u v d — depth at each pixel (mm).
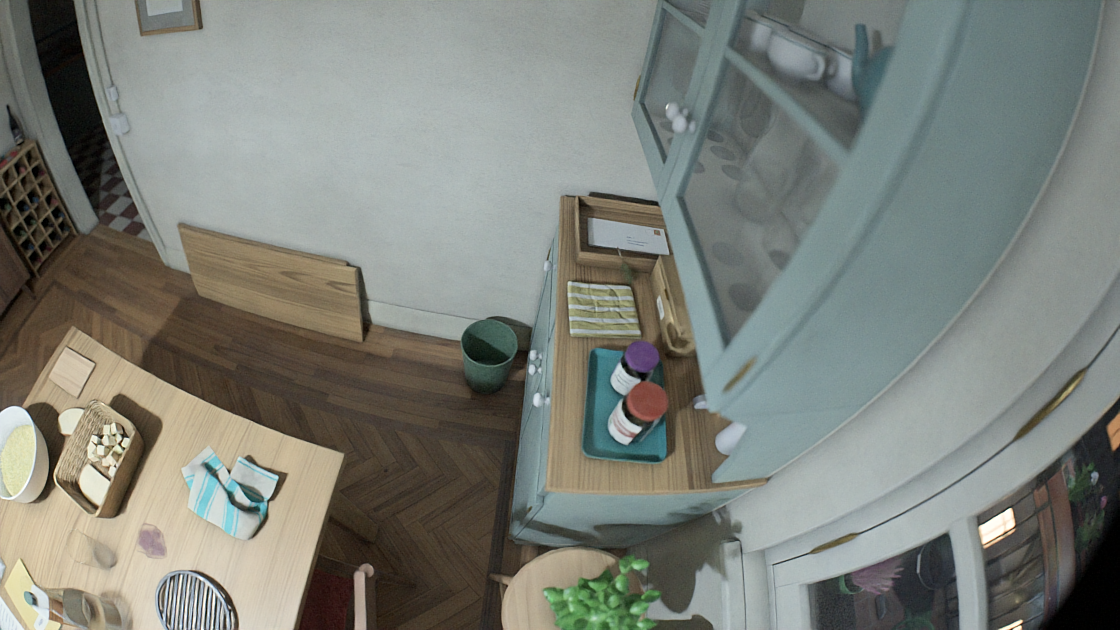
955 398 267
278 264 1575
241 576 429
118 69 1128
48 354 1140
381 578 714
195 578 378
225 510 504
